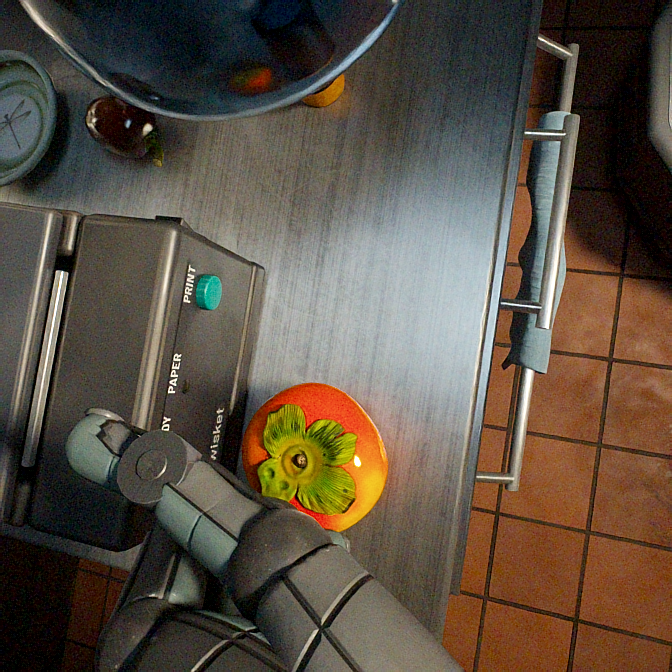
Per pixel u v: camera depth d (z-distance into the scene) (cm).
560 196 41.3
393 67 34.7
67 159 40.1
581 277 104.1
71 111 40.4
